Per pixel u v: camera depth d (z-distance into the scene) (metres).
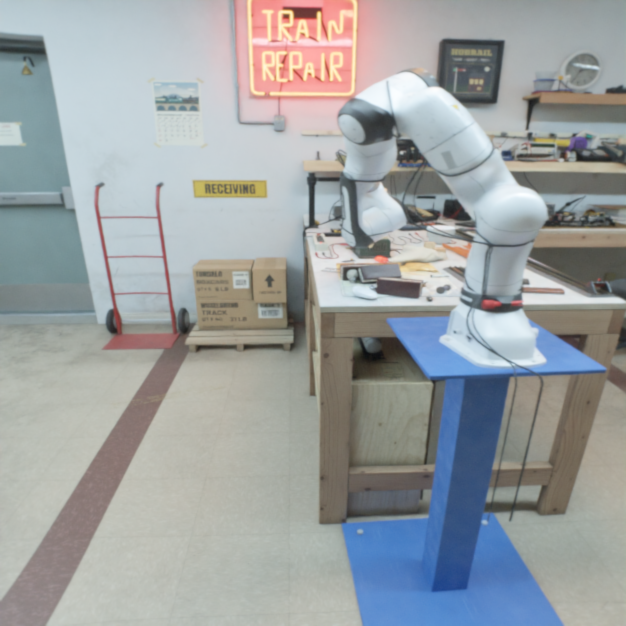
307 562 1.457
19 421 2.210
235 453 1.989
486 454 1.149
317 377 2.073
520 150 2.913
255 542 1.532
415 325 1.166
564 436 1.508
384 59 2.887
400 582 1.374
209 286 3.056
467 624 1.247
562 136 3.103
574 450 1.534
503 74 2.952
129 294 3.413
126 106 2.920
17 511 1.648
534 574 1.411
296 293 3.474
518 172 3.203
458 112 0.861
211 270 3.014
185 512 1.659
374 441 1.527
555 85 2.992
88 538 1.536
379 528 1.580
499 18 2.825
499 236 0.882
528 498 1.734
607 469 1.892
